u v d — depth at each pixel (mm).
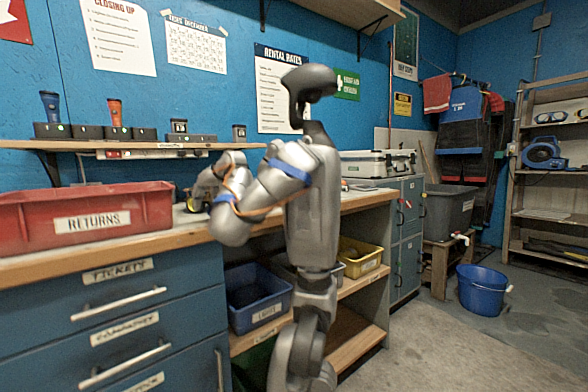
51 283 494
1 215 469
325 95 607
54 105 759
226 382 744
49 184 907
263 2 1341
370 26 1753
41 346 499
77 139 770
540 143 2123
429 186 2287
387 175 1444
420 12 2291
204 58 1187
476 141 2186
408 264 1656
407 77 2252
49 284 492
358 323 1403
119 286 560
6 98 836
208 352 701
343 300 1581
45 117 889
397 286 1560
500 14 2503
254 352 1134
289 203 534
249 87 1340
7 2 822
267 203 443
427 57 2442
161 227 624
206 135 1007
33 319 485
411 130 2369
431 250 1818
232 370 991
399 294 1618
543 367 1232
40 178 893
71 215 523
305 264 571
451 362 1255
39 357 495
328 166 496
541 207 2373
